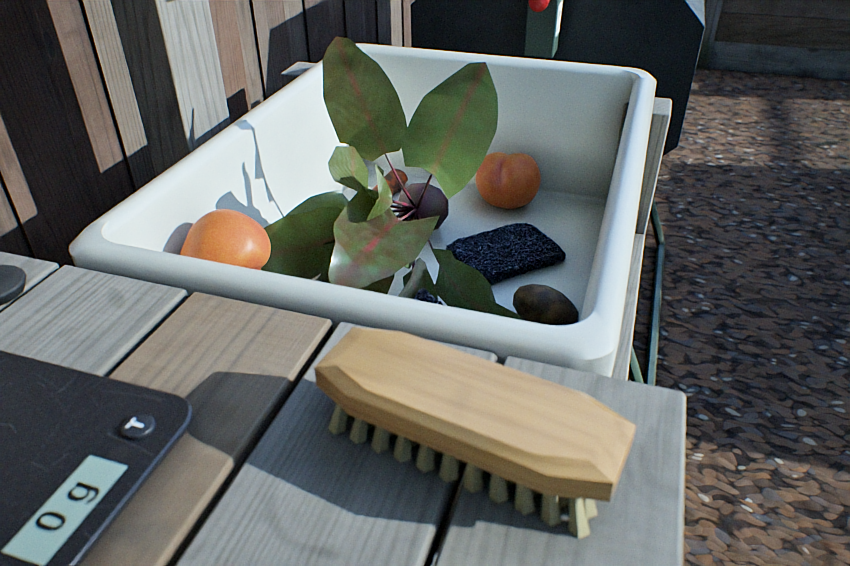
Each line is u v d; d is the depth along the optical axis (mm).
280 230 717
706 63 3519
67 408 393
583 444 328
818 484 1413
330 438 397
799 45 3365
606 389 428
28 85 809
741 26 3398
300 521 351
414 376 368
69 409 393
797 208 2351
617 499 361
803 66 3411
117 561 334
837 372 1685
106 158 958
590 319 469
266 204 822
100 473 355
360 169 680
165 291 517
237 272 519
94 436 376
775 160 2659
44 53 829
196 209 688
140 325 483
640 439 394
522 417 343
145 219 617
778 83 3363
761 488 1406
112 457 364
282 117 821
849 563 1268
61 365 424
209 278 520
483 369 372
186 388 431
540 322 742
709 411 1582
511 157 935
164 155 796
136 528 349
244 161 758
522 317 761
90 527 329
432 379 366
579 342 451
